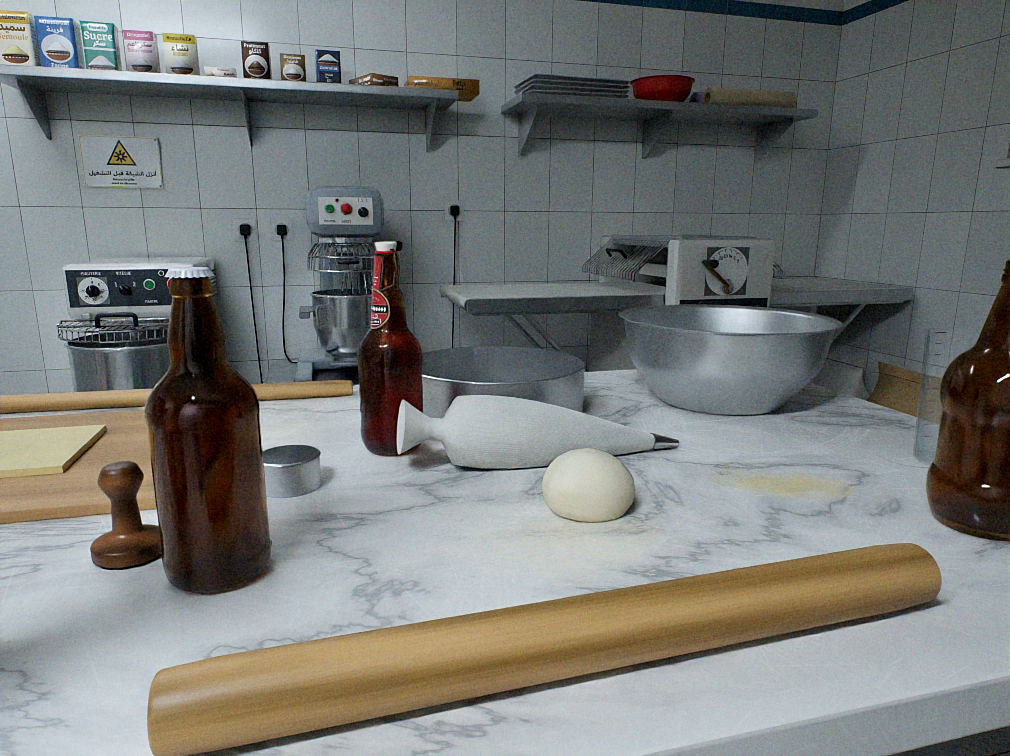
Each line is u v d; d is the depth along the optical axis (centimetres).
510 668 36.9
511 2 265.3
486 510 63.2
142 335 220.6
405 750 34.3
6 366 247.6
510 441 70.8
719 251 234.2
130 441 78.9
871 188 293.2
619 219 297.4
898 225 280.5
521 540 57.1
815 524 60.5
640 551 55.4
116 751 34.2
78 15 229.7
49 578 50.8
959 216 253.5
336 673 34.5
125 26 233.9
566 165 285.7
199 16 239.0
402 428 70.2
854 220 303.5
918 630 44.7
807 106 309.0
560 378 87.5
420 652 35.9
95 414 89.9
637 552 55.2
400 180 269.4
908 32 270.7
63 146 237.0
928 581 45.6
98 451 75.4
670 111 266.4
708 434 86.4
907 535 58.5
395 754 34.1
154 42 223.9
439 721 36.4
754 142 306.1
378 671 35.0
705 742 35.2
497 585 50.1
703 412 95.6
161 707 32.2
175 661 41.2
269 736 33.8
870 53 289.7
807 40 301.8
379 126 262.8
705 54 290.8
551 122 280.0
